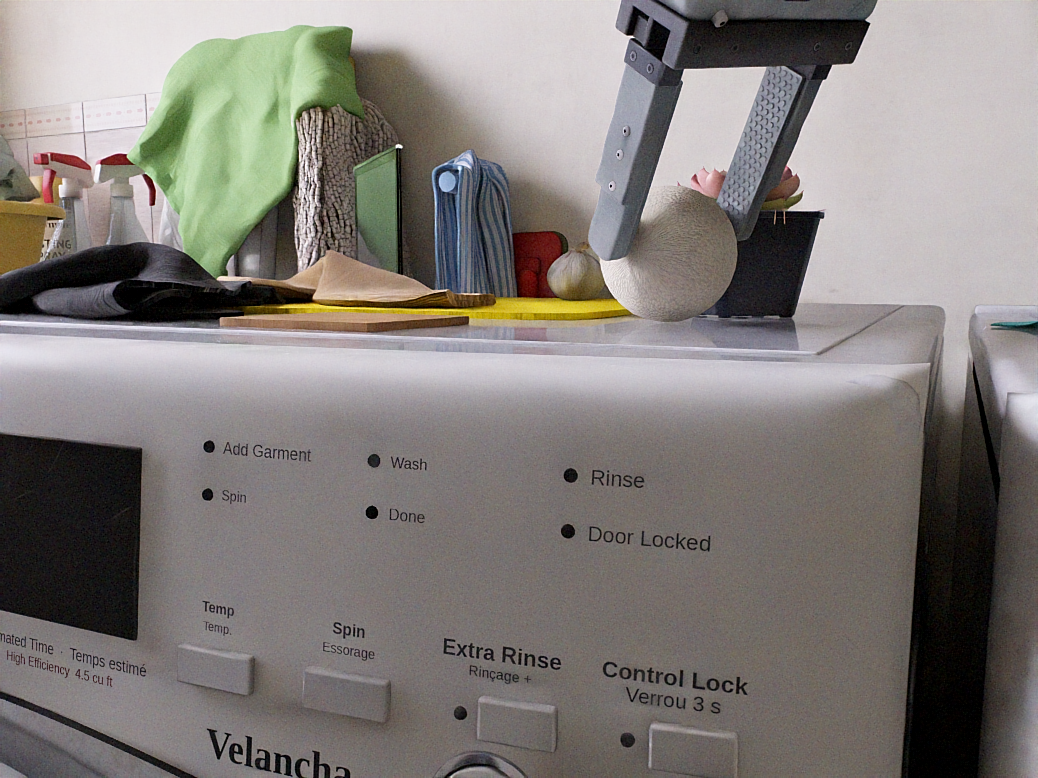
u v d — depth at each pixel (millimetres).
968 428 648
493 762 260
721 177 531
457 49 1195
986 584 297
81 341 349
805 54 400
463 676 264
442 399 265
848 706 233
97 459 311
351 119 1144
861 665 232
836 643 233
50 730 331
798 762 237
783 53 393
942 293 969
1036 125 912
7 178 1180
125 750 316
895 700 237
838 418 232
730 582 240
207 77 1248
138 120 1459
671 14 363
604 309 568
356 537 274
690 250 445
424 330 412
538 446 255
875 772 236
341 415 275
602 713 251
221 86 1239
